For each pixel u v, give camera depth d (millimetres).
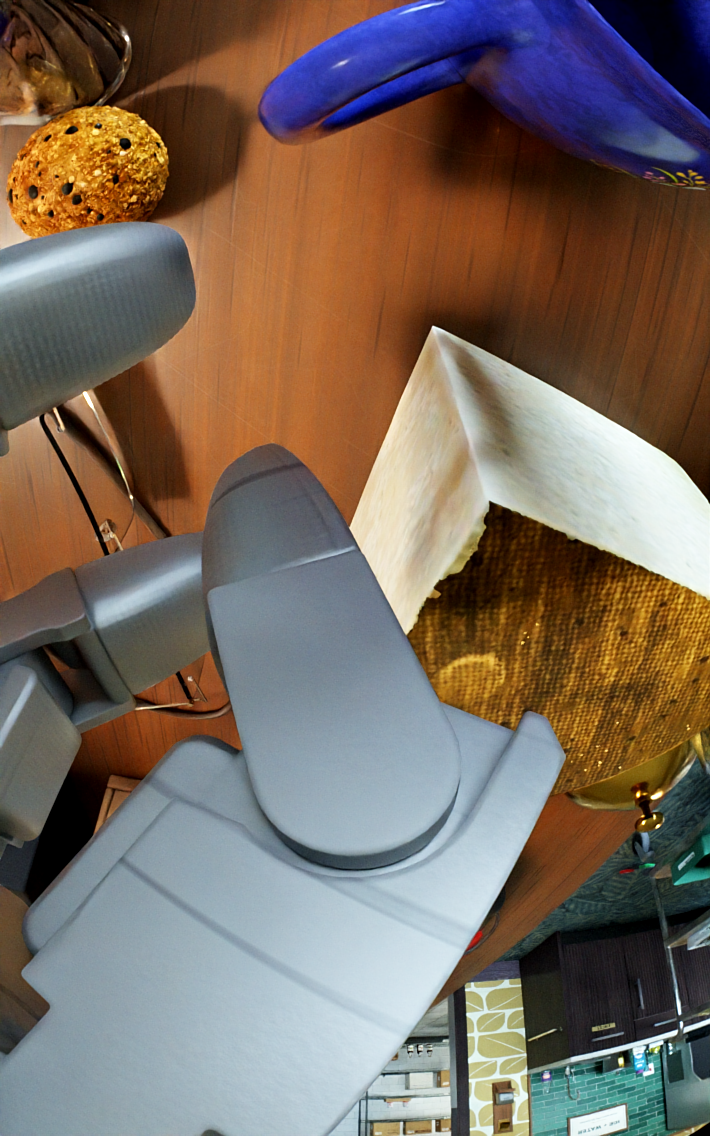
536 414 154
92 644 96
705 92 107
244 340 186
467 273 170
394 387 194
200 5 116
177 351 188
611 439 173
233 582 57
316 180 154
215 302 178
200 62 129
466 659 125
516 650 123
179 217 161
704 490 211
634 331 177
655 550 119
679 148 69
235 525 63
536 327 179
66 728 95
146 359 189
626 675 128
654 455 189
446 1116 4195
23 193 117
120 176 121
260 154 149
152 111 139
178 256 73
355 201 158
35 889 271
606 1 104
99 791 345
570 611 117
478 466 112
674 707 136
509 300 175
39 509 224
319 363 190
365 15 120
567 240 161
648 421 196
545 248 163
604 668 127
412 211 160
